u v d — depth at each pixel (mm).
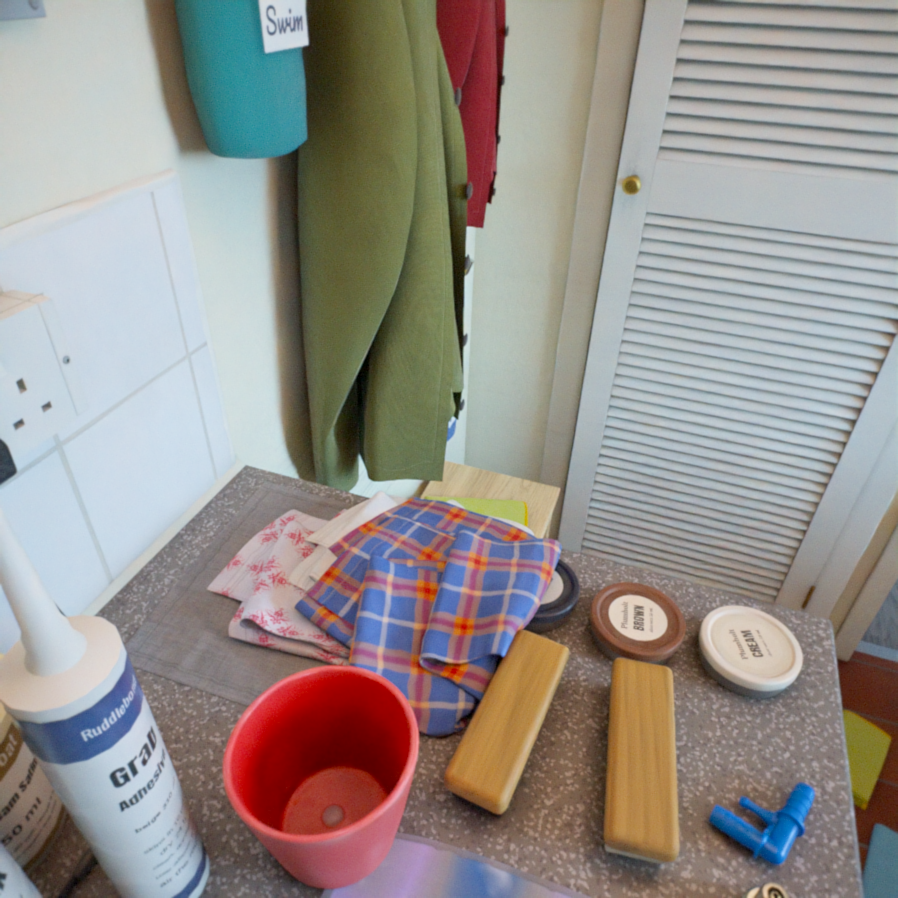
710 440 1436
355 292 700
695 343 1334
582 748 491
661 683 495
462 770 439
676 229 1233
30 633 269
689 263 1254
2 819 381
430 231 698
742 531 1527
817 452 1368
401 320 737
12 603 260
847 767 486
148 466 608
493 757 446
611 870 427
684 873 426
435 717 493
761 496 1463
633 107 1137
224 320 675
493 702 479
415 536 609
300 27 554
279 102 557
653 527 1606
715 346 1324
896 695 1587
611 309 1343
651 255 1272
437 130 675
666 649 535
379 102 610
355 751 461
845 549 1488
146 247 548
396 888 415
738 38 1041
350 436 857
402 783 369
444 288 732
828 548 1471
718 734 503
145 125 527
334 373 755
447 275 730
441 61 685
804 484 1414
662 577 628
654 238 1244
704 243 1220
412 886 416
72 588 555
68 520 535
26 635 270
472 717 509
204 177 602
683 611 596
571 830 445
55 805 427
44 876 416
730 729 506
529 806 457
